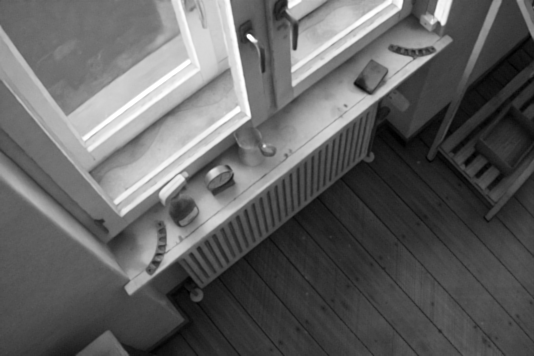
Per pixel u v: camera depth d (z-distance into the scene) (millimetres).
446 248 2444
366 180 2584
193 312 2398
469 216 2493
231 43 1334
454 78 2381
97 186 1404
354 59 1834
